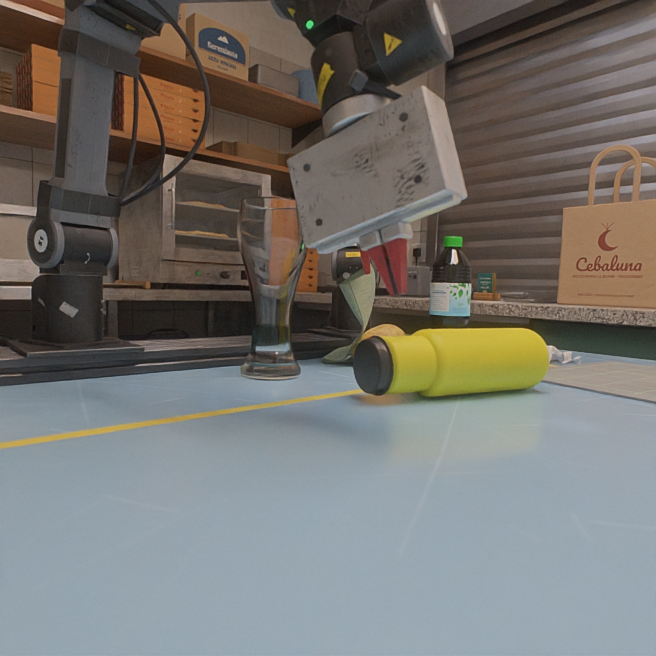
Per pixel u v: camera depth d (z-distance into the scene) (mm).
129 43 587
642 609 190
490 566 216
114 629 170
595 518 266
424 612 184
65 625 171
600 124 1684
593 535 247
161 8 513
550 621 181
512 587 201
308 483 301
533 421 463
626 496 296
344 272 911
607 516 269
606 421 472
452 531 246
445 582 203
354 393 560
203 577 201
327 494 286
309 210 431
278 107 2534
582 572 214
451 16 1965
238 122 2657
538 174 1852
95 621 173
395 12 369
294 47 2845
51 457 331
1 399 482
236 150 2268
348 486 298
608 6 1683
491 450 374
